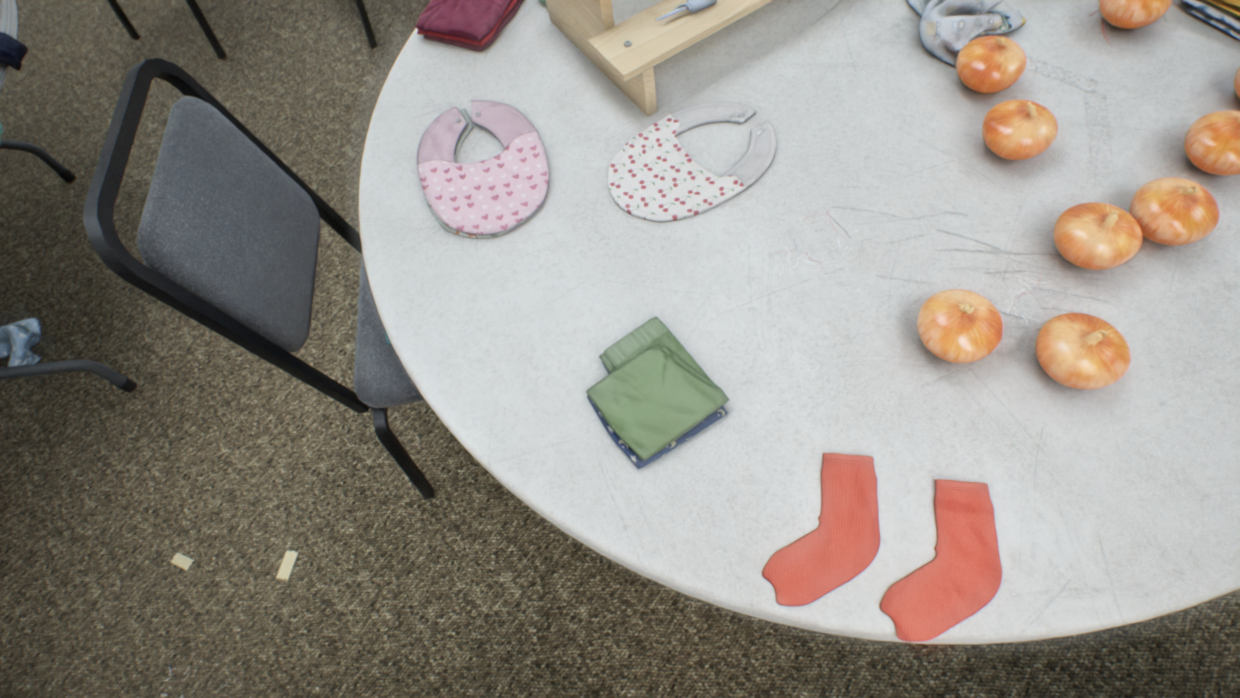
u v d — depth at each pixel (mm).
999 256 832
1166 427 710
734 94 1017
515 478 764
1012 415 735
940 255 842
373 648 1402
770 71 1032
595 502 740
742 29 1085
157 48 2504
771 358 800
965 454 720
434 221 962
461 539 1491
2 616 1523
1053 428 723
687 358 796
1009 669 1257
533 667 1350
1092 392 737
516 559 1457
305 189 1198
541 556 1454
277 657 1414
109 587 1528
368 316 1242
